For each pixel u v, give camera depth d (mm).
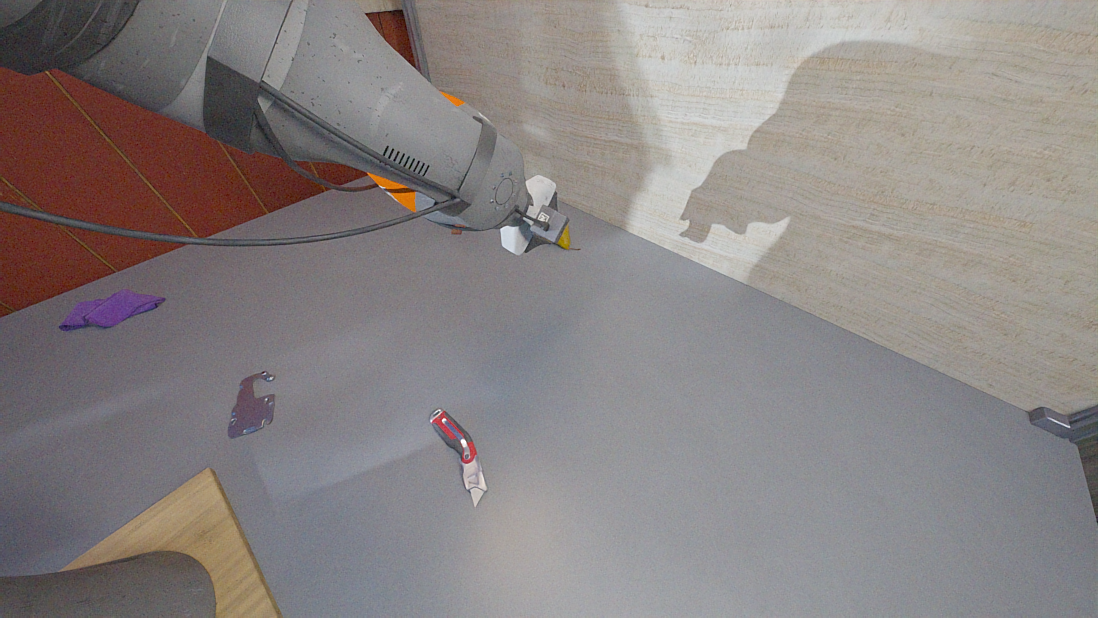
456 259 862
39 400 582
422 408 584
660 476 515
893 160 532
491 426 564
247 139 208
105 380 611
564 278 818
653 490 501
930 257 567
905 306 628
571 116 870
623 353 670
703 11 582
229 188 1058
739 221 741
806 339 700
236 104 187
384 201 1050
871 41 479
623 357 663
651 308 755
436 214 355
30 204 794
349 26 214
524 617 404
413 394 602
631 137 796
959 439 559
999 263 518
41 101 740
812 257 686
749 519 477
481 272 829
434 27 1006
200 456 524
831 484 510
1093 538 464
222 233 924
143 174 907
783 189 653
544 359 658
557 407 589
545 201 542
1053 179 442
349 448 536
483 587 422
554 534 462
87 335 680
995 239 507
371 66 225
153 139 891
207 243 205
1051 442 557
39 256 841
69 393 592
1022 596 421
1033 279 504
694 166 739
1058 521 478
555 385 619
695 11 589
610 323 723
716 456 536
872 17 467
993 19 407
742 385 624
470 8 887
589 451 539
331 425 561
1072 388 541
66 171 810
